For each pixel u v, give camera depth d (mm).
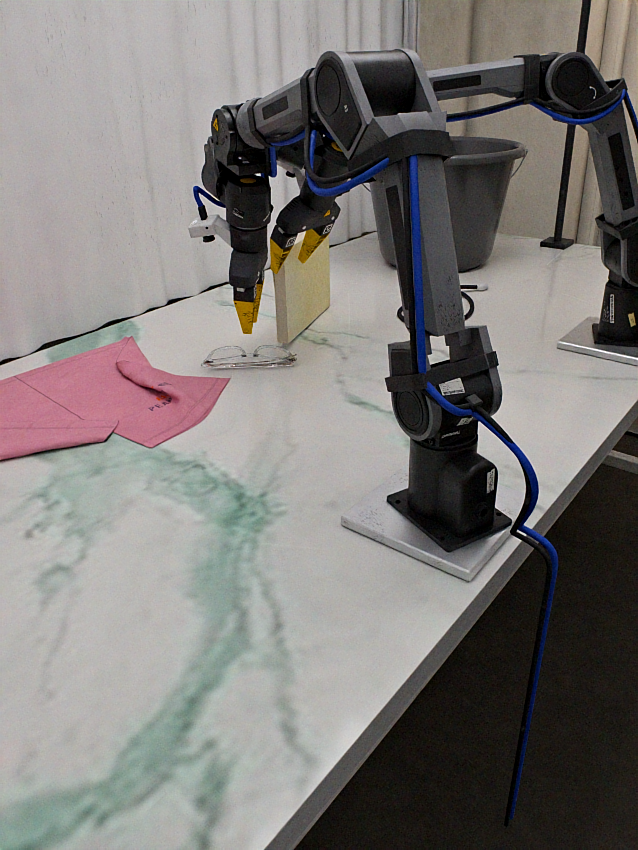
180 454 818
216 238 1385
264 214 878
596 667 1430
